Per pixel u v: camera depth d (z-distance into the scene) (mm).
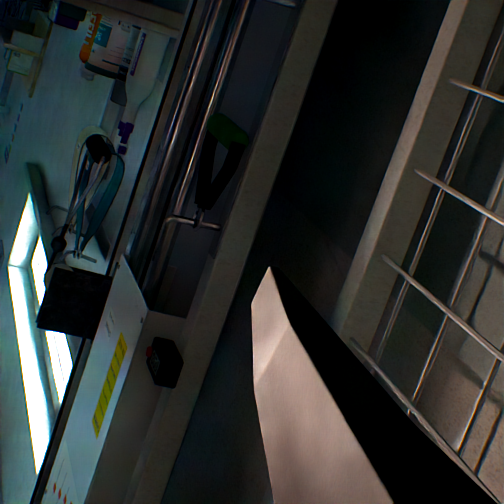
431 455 135
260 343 167
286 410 155
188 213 1728
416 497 127
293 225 1595
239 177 1363
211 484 1648
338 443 139
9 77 6021
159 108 1785
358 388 144
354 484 134
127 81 2231
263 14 1613
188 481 1749
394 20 1436
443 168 1211
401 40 1400
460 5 1091
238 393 1636
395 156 1145
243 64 1646
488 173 1118
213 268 1383
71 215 1789
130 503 1467
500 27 1169
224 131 1311
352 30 1566
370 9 1523
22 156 4975
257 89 1550
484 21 1091
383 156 1364
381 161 1366
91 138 1797
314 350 149
